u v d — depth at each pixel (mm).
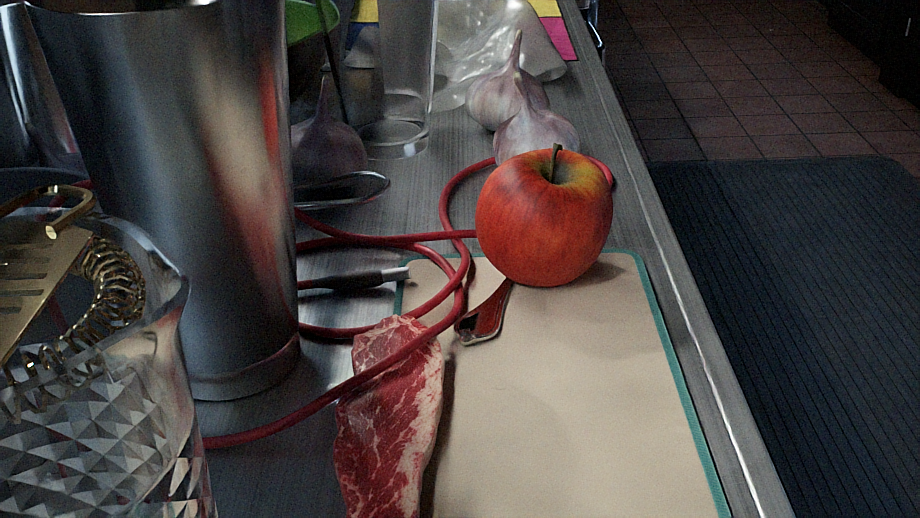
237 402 393
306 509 338
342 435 353
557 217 419
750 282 1900
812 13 3574
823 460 1442
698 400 383
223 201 341
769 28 3426
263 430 365
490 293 455
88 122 323
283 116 352
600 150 608
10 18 518
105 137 323
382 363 382
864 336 1720
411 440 350
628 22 3562
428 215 536
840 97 2793
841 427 1505
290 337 400
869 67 3015
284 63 346
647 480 340
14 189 478
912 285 1867
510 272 441
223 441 364
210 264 353
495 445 359
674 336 423
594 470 345
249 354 383
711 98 2826
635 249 493
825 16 3533
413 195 560
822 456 1450
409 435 352
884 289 1858
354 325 440
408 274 463
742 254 1999
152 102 312
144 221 341
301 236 520
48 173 473
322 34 630
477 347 416
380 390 374
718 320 1786
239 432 367
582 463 349
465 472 347
